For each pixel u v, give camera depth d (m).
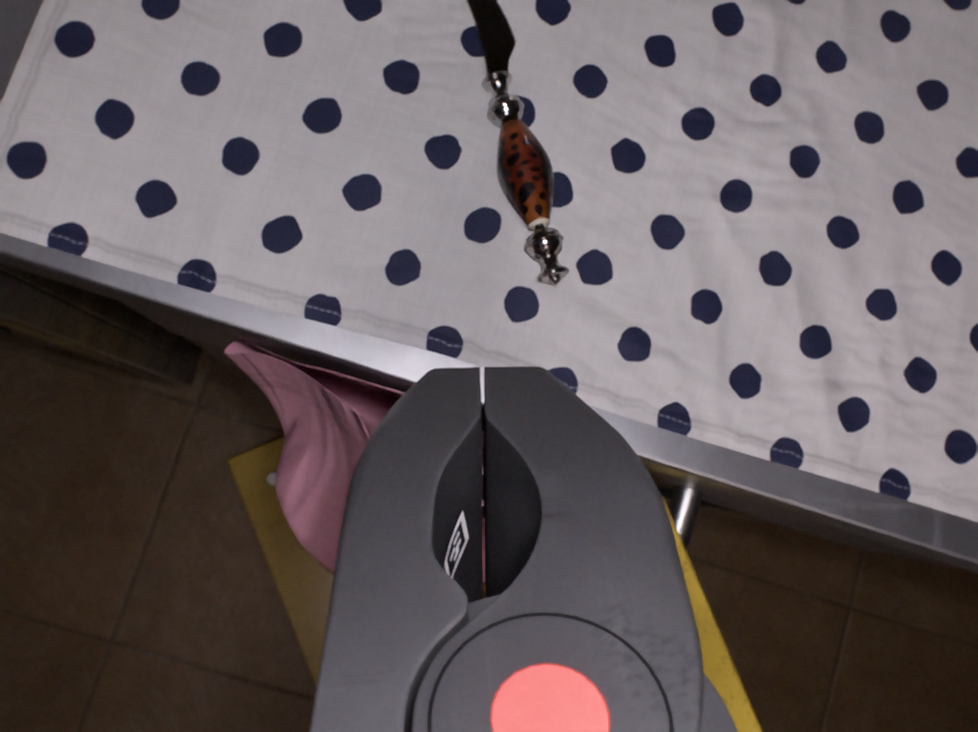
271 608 1.166
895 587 1.278
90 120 0.357
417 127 0.374
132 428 1.169
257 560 1.171
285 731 1.152
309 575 1.165
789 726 1.236
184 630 1.150
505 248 0.373
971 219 0.403
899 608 1.276
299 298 0.360
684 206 0.386
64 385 1.164
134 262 0.353
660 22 0.394
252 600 1.164
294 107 0.369
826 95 0.400
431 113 0.376
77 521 1.148
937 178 0.403
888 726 1.254
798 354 0.385
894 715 1.257
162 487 1.166
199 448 1.177
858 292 0.392
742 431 0.378
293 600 1.159
